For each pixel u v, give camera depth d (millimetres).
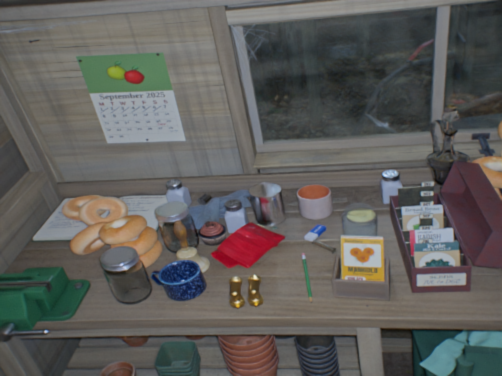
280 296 1241
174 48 1451
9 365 1405
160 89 1526
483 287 1204
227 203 1436
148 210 1595
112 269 1205
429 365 1479
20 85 1562
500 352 1060
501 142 1521
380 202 1519
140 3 1351
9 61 1520
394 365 2009
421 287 1197
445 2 1287
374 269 1230
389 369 1997
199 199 1601
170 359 1579
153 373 1639
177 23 1410
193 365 1523
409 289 1219
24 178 1620
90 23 1432
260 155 1612
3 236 1513
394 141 1578
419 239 1180
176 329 1276
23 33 1467
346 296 1210
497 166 1384
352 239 1230
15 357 1388
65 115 1609
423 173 1554
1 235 1505
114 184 1680
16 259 1480
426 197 1344
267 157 1596
